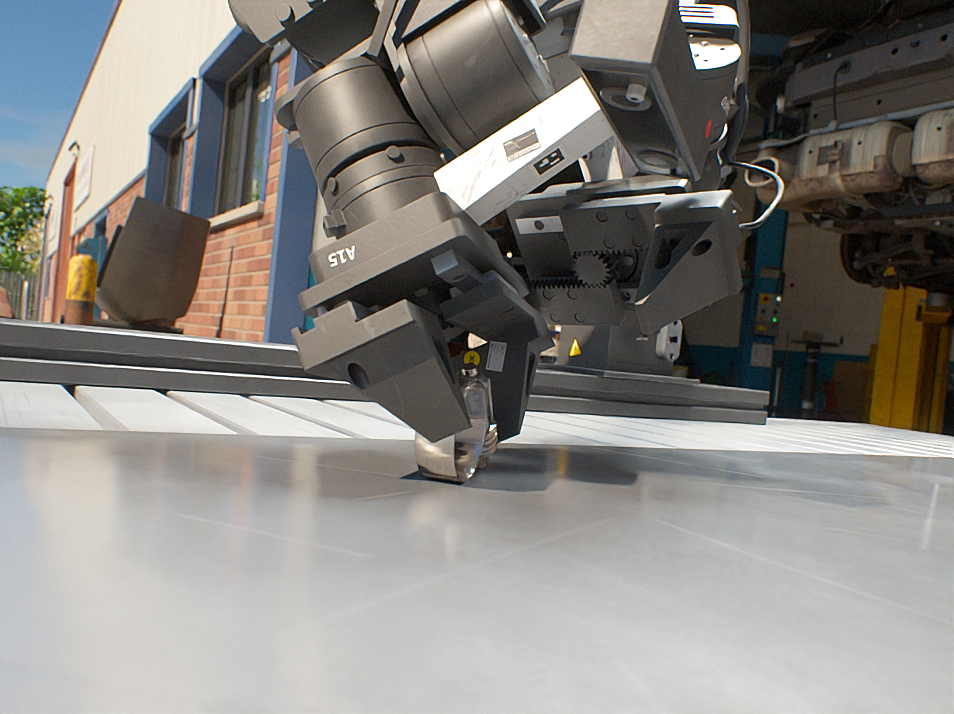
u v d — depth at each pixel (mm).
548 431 602
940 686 149
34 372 549
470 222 334
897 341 4728
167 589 159
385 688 124
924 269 3342
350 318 282
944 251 3512
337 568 185
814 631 175
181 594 157
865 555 260
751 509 328
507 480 338
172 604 151
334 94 339
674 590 196
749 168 470
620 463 436
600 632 160
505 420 365
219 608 151
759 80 9350
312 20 345
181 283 4405
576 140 323
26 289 5759
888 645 170
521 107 331
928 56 2387
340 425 486
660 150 334
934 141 2297
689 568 219
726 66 409
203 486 261
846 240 3438
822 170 2608
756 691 138
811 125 2800
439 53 321
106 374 573
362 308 291
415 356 284
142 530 200
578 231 408
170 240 4303
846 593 210
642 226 386
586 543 236
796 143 2852
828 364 8289
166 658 127
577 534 247
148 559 177
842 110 2697
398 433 475
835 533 294
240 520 221
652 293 355
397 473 327
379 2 333
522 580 191
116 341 575
